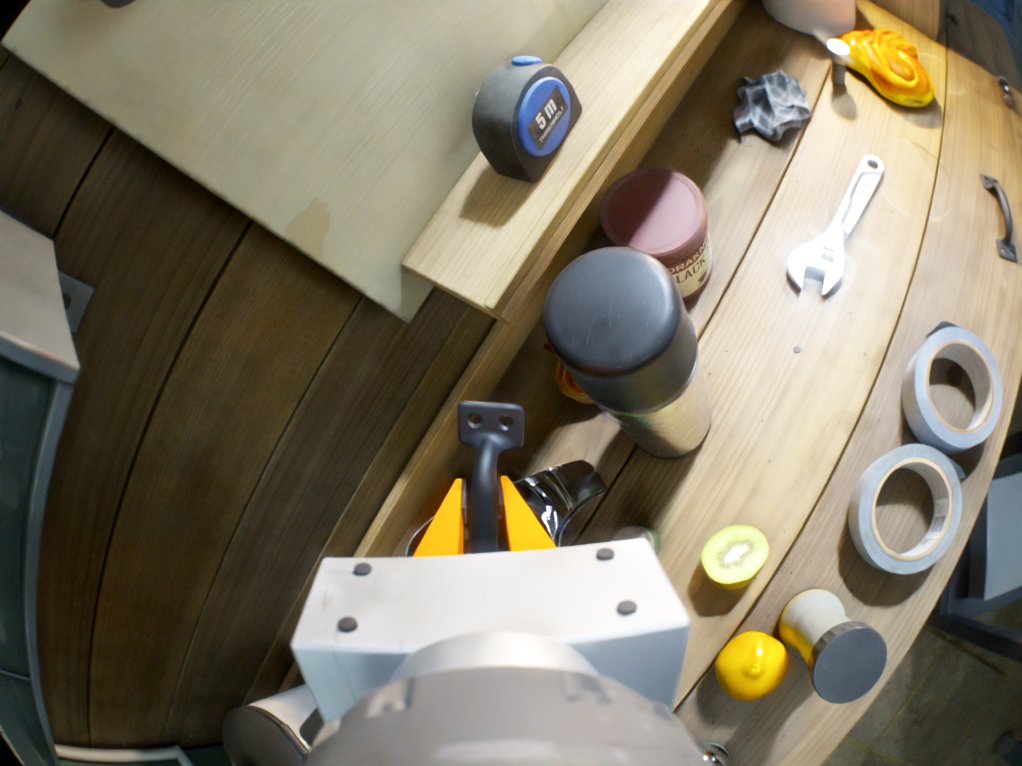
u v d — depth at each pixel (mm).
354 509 496
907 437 407
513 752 71
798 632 338
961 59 439
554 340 264
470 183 359
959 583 803
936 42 458
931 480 375
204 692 410
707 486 469
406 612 147
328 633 135
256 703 347
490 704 84
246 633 436
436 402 524
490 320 530
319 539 473
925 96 433
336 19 219
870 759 897
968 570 801
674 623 138
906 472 400
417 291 391
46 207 156
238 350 313
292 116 237
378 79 266
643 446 440
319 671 131
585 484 429
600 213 456
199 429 311
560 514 416
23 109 108
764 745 377
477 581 162
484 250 339
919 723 869
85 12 96
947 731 805
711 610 437
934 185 449
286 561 446
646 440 395
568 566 169
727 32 586
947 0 381
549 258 334
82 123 152
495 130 297
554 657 125
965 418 384
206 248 260
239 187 235
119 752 290
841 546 408
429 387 503
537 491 437
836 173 490
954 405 392
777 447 454
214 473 337
